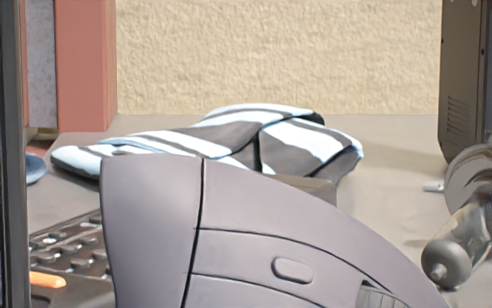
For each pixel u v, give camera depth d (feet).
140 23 2.477
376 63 2.502
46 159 1.947
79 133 2.174
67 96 2.168
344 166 1.718
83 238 1.183
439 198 1.688
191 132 1.873
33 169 1.788
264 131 1.794
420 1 2.477
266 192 0.777
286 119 1.830
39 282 1.053
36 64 2.215
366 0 2.475
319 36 2.489
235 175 0.768
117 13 2.472
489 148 1.372
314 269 0.759
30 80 2.220
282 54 2.495
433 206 1.642
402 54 2.499
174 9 2.472
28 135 2.271
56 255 1.142
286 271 0.744
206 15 2.476
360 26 2.486
